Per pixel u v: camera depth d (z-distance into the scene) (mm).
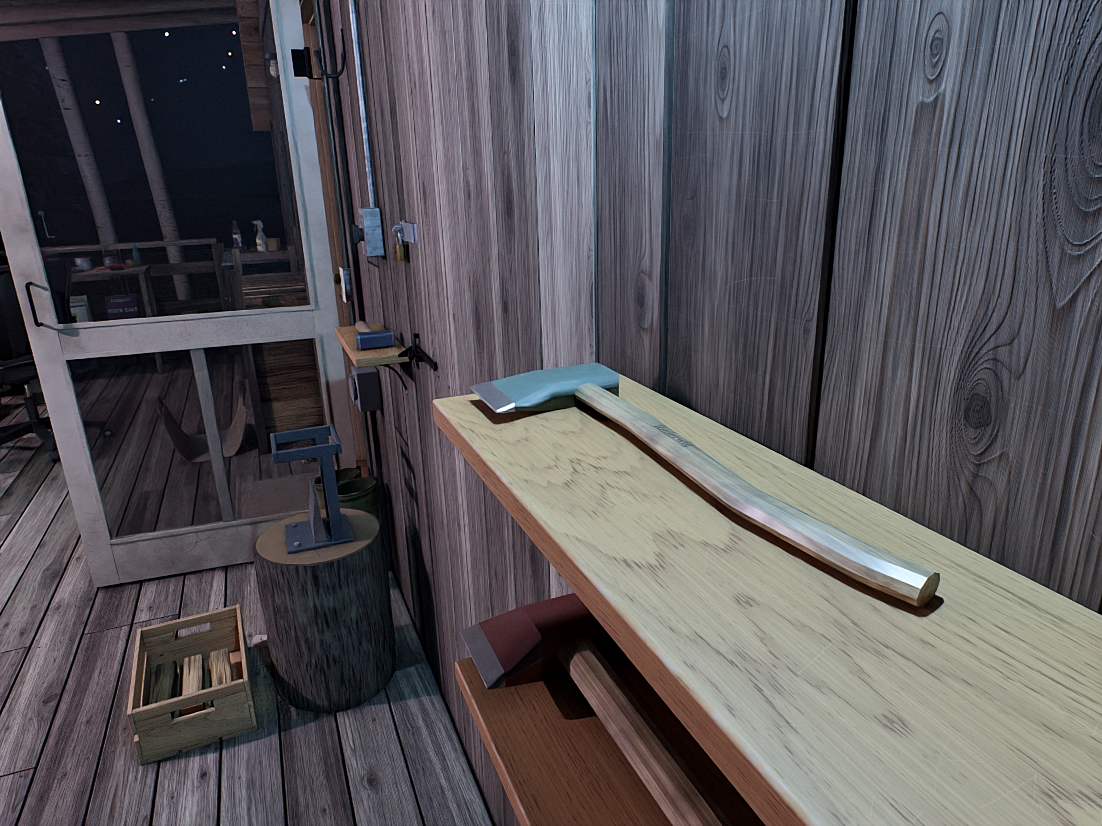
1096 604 319
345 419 2721
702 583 349
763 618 320
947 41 345
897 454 409
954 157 350
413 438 1883
